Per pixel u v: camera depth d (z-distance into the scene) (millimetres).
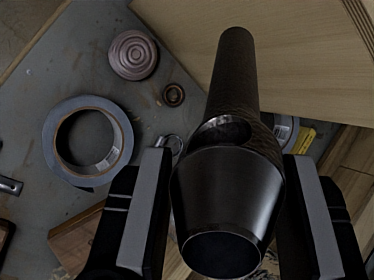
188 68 459
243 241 77
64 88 417
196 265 72
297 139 558
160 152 85
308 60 253
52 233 423
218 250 78
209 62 394
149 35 449
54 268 446
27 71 395
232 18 283
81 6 408
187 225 66
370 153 571
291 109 340
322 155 615
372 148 574
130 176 84
